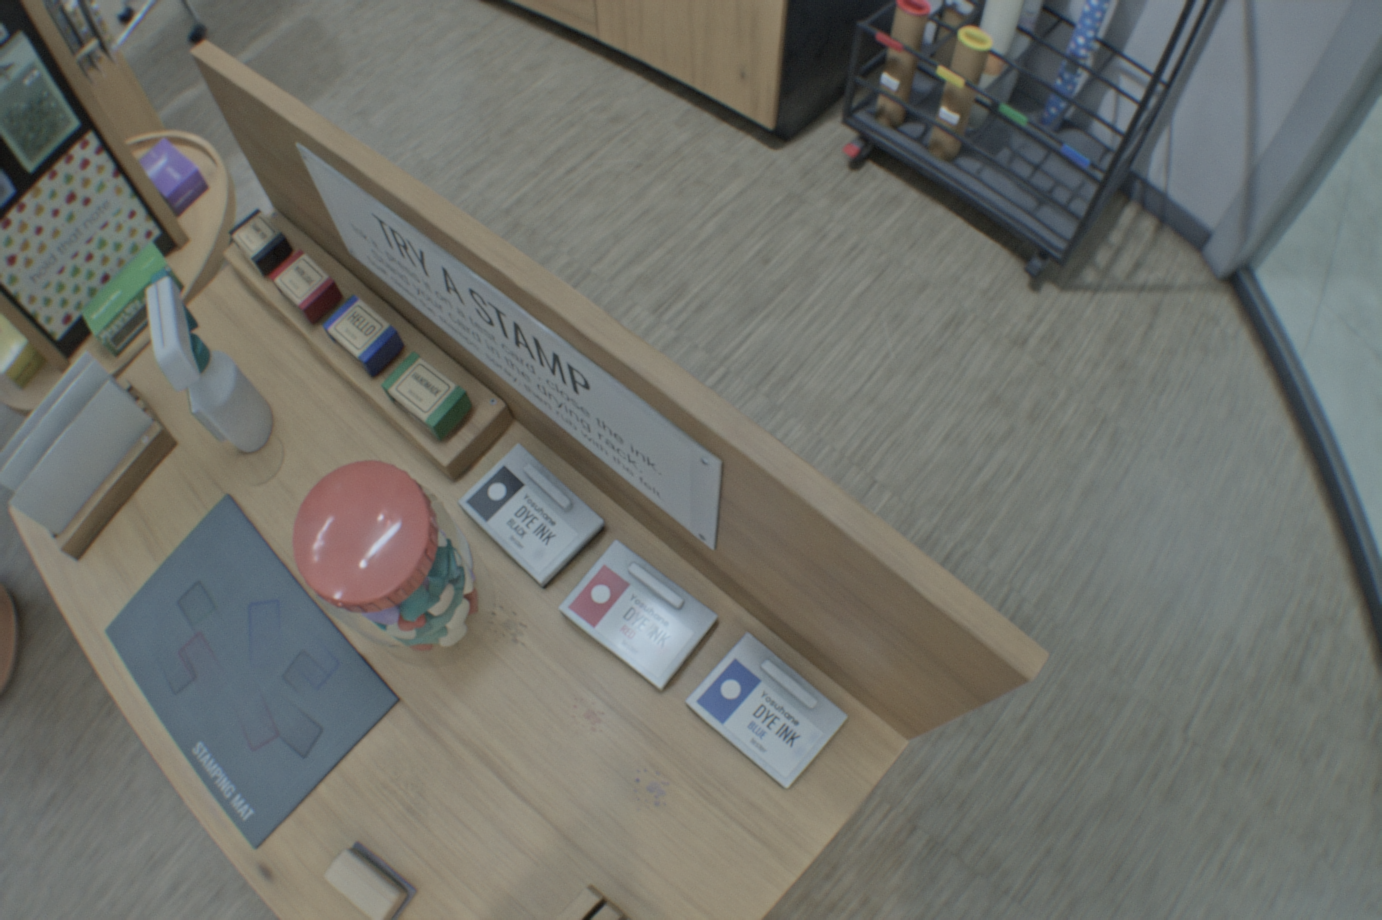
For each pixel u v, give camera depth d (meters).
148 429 0.685
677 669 0.623
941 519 1.586
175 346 0.554
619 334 0.452
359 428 0.716
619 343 0.450
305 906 0.566
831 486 0.418
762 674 0.614
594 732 0.619
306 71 2.135
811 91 1.850
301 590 0.657
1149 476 1.609
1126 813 1.359
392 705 0.623
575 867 0.582
